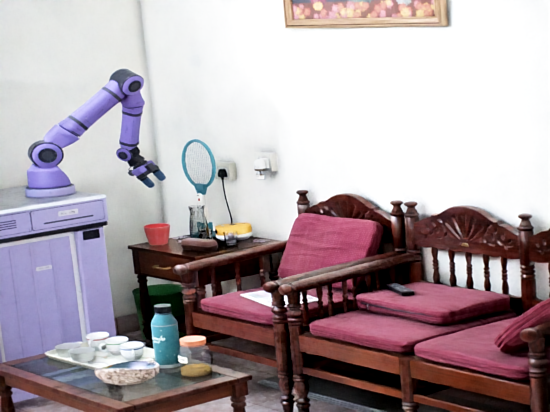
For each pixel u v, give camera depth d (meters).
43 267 5.499
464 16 5.038
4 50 6.099
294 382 5.595
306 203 5.826
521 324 4.354
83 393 4.352
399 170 5.452
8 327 5.433
